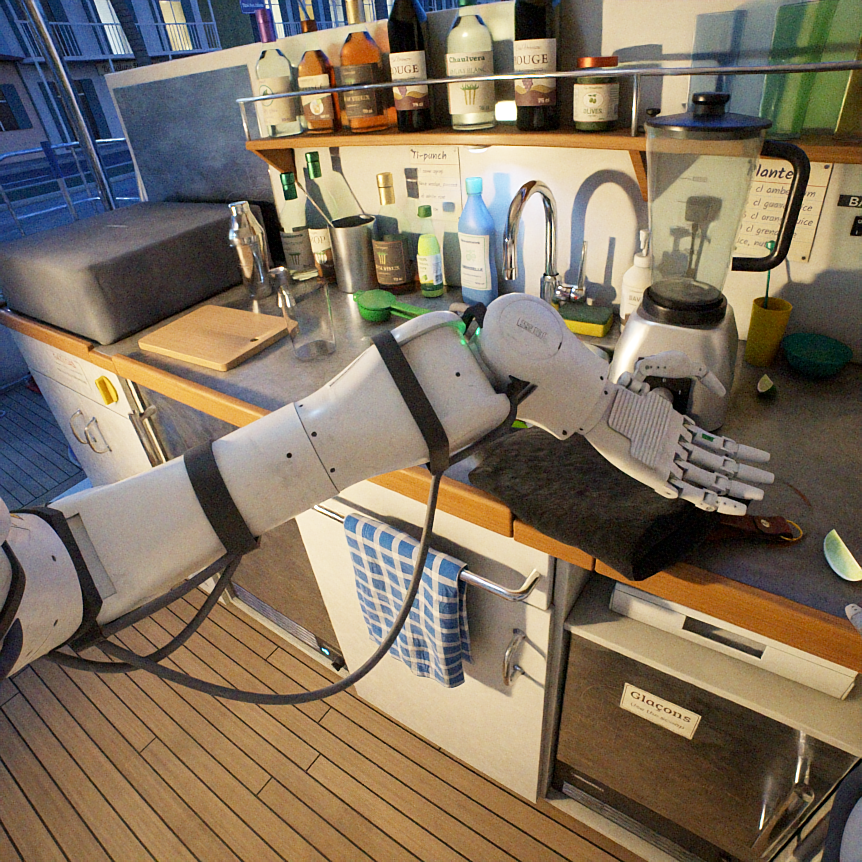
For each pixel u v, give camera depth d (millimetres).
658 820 934
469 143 903
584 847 1089
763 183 790
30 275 1211
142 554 362
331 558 988
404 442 406
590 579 790
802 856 713
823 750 614
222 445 397
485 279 1085
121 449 1398
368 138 1006
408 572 744
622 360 734
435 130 973
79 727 1377
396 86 921
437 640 775
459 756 1182
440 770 1248
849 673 577
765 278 862
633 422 475
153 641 1595
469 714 1024
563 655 800
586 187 952
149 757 1304
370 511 824
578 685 832
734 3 697
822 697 608
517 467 662
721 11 709
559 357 436
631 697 772
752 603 497
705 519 541
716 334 672
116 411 1266
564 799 1088
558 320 448
